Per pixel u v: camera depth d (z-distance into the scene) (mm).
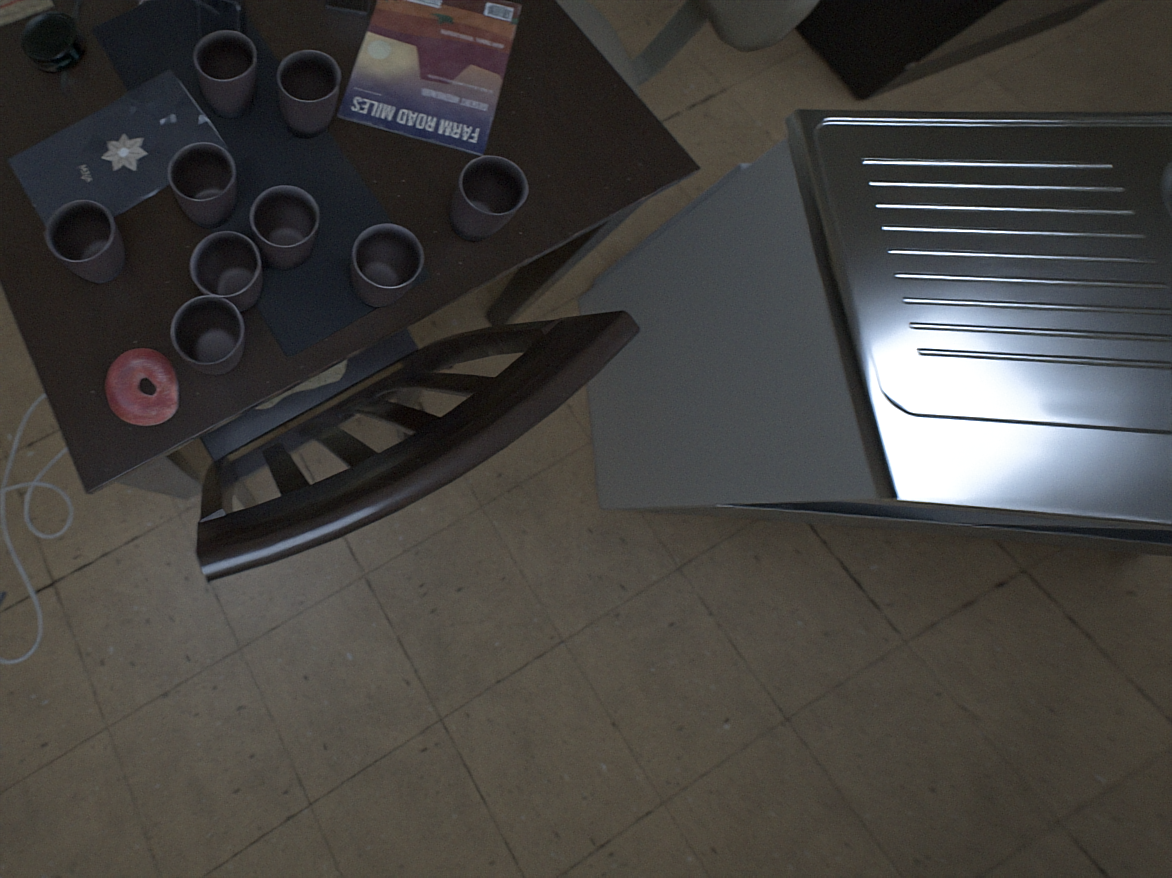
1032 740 1330
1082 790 1305
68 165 915
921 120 932
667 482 1209
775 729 1331
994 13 1535
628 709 1341
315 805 1291
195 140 921
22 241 877
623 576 1424
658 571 1427
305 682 1362
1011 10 1565
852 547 1442
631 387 1354
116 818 1288
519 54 972
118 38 984
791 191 941
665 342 1238
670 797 1294
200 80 867
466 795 1295
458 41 975
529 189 895
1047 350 824
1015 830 1284
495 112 938
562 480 1494
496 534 1456
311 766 1312
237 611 1409
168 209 891
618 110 937
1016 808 1295
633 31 1918
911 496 763
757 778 1304
